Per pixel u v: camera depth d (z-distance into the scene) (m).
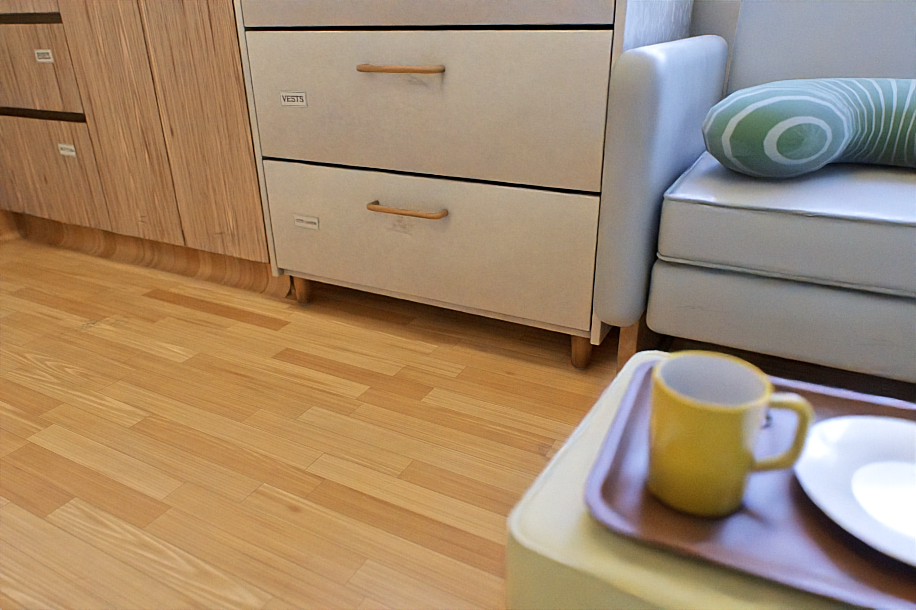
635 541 0.456
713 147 0.865
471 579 0.799
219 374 1.268
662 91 0.790
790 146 0.803
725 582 0.424
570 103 1.048
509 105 1.098
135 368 1.295
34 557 0.841
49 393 1.212
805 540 0.448
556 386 1.211
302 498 0.938
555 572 0.452
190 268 1.776
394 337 1.405
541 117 1.079
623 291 0.889
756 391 0.471
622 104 0.798
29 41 1.667
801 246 0.774
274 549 0.848
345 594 0.780
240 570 0.817
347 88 1.240
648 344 1.139
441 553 0.838
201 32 1.384
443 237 1.260
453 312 1.519
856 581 0.416
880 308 0.763
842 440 0.529
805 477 0.483
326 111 1.283
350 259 1.395
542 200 1.133
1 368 1.302
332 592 0.783
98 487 0.966
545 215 1.141
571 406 1.148
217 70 1.402
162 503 0.932
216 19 1.352
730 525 0.462
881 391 1.179
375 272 1.375
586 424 0.597
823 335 0.804
